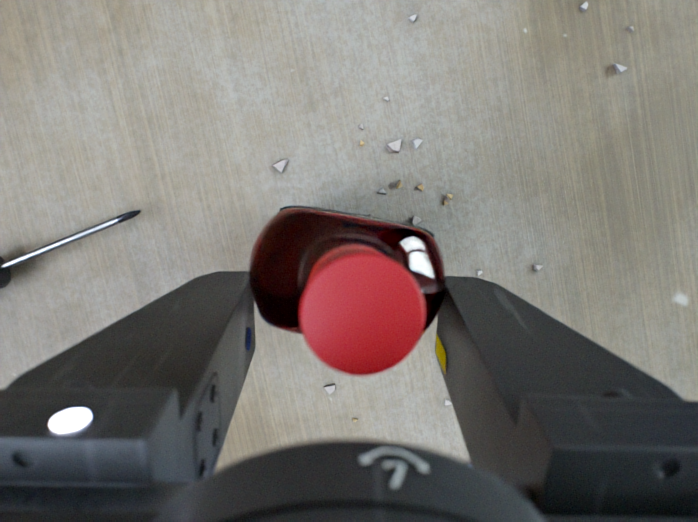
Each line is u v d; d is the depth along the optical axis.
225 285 0.140
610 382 0.100
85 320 0.259
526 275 0.266
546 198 0.263
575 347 0.113
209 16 0.247
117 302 0.259
